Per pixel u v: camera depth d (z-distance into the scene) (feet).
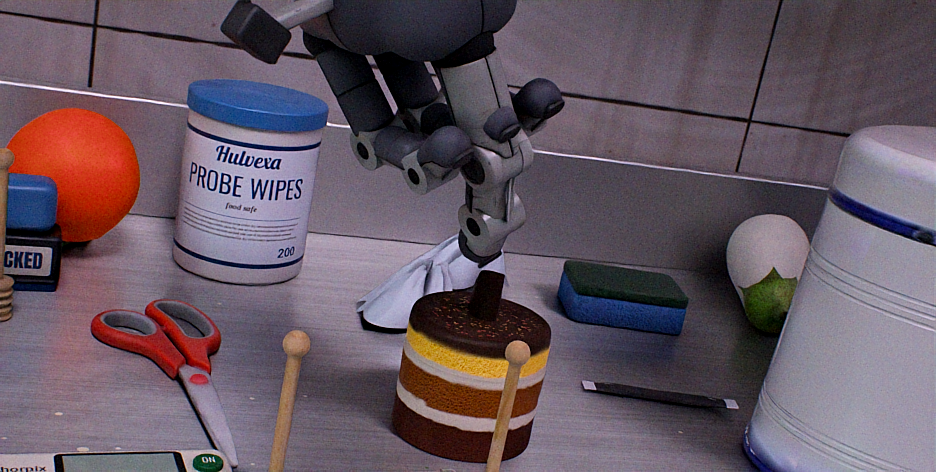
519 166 1.914
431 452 2.202
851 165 2.261
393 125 1.967
